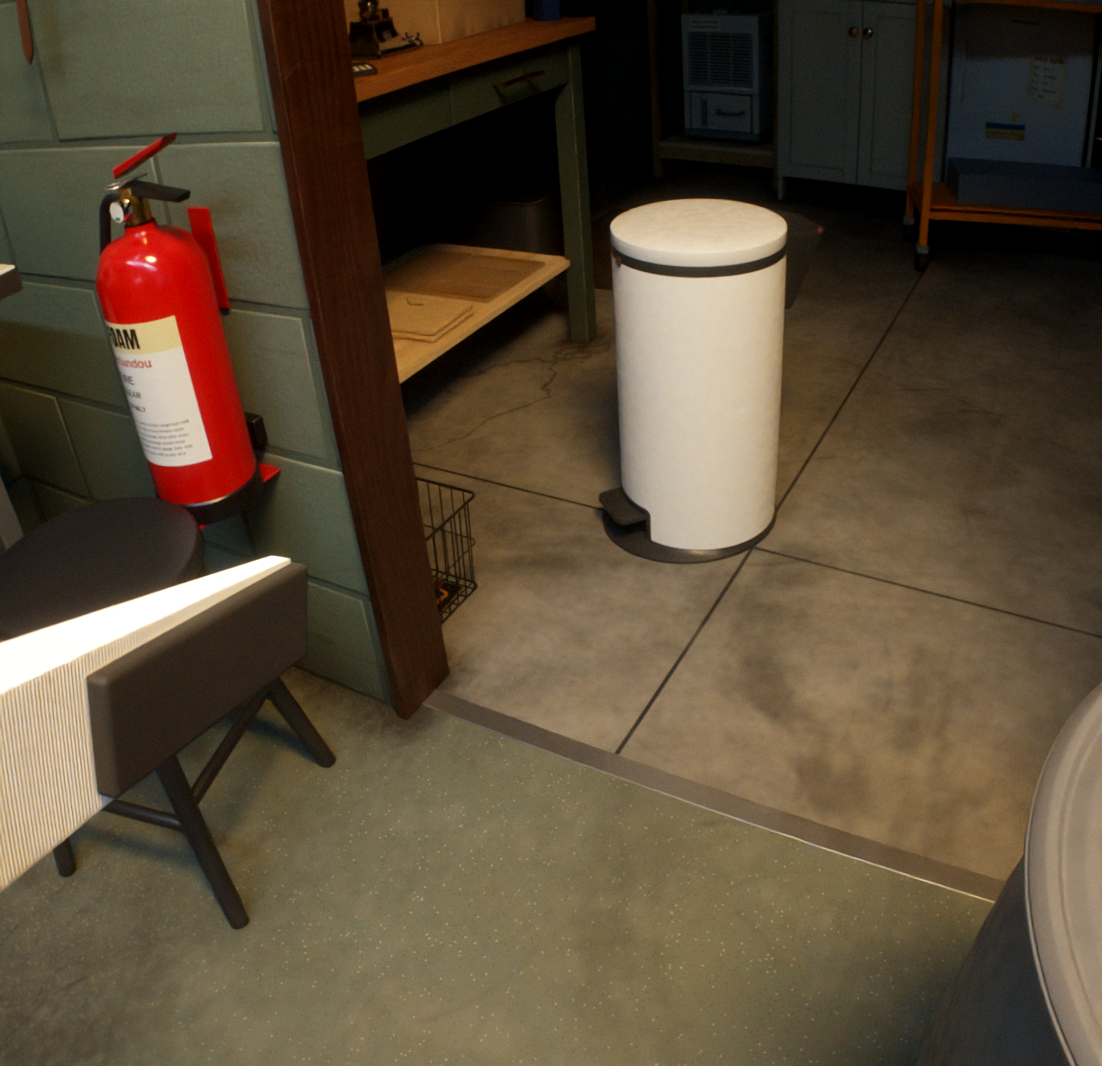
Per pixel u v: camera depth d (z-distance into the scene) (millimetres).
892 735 1465
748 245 1547
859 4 3146
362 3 1863
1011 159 3163
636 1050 1087
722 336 1618
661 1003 1136
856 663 1602
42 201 1367
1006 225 3416
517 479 2145
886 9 3110
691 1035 1097
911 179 3143
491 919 1255
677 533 1854
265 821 1411
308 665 1662
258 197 1144
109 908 1283
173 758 1151
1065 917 408
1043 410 2255
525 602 1798
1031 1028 420
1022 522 1888
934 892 1226
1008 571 1766
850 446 2168
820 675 1587
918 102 2990
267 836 1387
